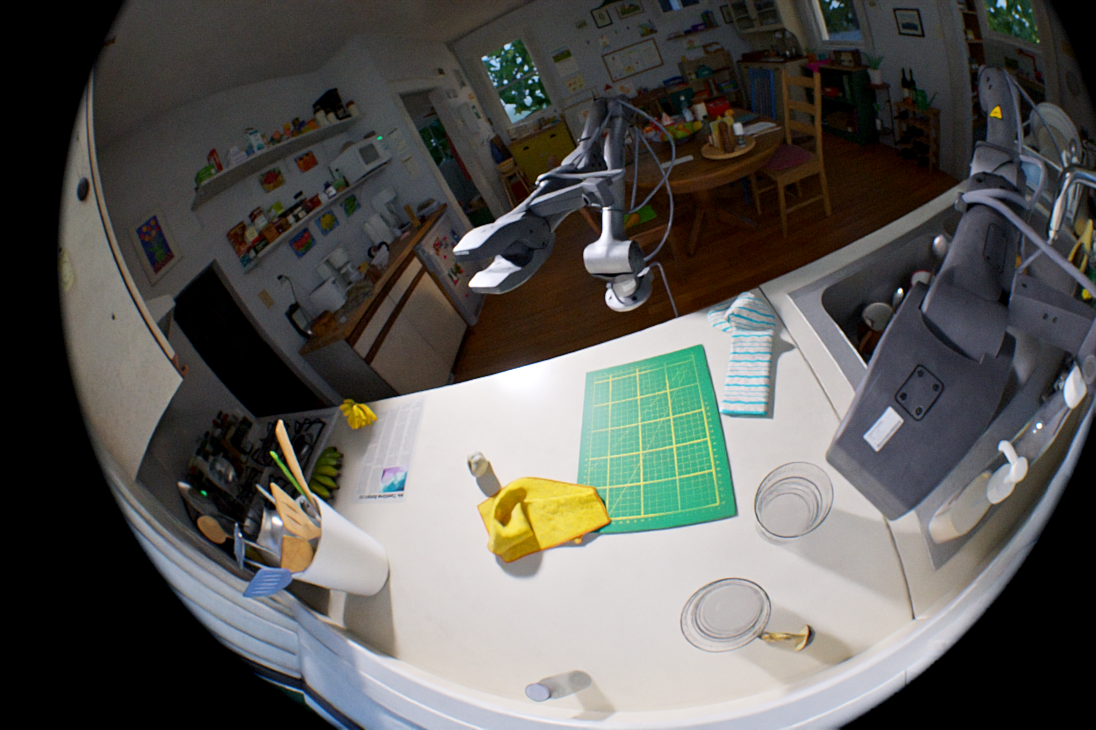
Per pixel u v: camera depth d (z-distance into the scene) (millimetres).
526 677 160
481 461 474
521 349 2209
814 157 1770
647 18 4034
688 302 1936
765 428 375
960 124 1204
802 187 2363
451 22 3153
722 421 416
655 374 536
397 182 2728
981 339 72
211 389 776
